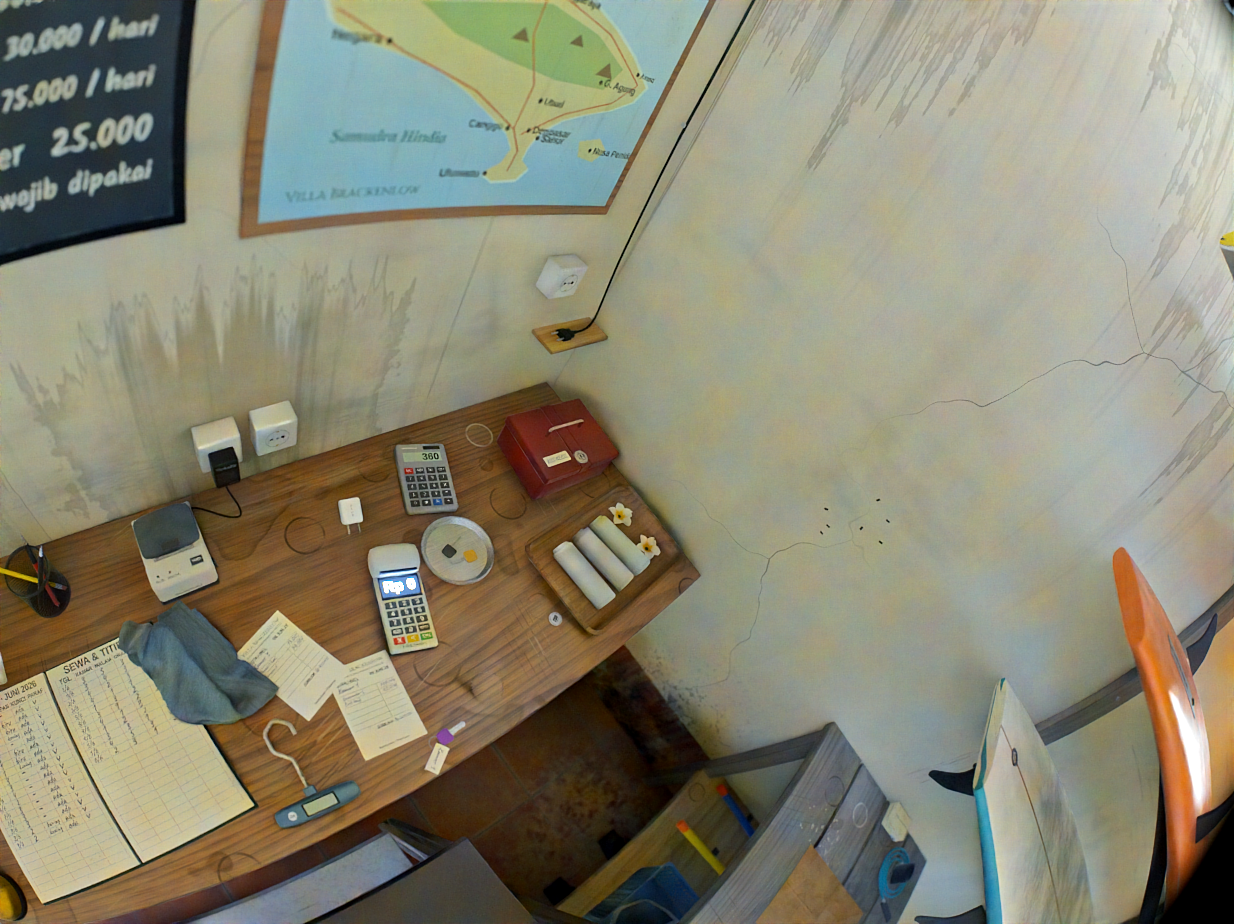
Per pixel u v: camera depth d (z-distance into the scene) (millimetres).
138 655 568
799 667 921
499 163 637
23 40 210
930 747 655
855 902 540
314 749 607
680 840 984
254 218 496
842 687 835
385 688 703
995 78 385
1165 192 198
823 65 603
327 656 705
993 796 271
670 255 968
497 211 710
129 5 253
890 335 666
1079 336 396
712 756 1176
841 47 565
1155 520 289
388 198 584
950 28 406
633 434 1171
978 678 578
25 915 233
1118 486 357
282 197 497
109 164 348
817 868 600
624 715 1448
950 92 456
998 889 189
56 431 521
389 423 1016
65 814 380
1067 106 302
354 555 833
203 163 423
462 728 698
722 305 909
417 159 562
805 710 917
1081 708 360
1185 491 234
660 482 1141
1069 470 437
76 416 530
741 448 952
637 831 1237
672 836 990
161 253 465
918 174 551
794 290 786
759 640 1000
